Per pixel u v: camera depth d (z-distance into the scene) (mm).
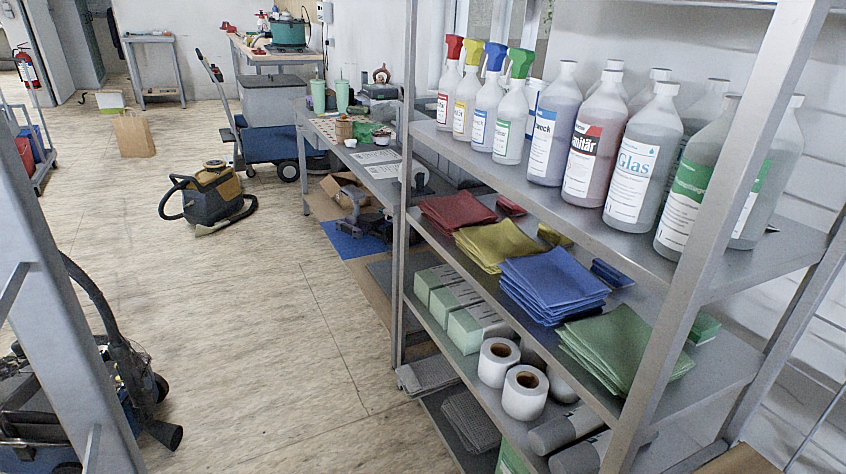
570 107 896
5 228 161
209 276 2618
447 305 1484
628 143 753
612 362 887
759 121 518
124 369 1453
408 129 1391
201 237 3006
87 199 3422
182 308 2355
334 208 3081
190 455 1634
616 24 1462
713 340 1019
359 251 2598
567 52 1669
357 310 2410
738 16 1142
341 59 4066
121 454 226
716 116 768
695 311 661
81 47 6323
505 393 1219
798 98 669
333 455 1662
